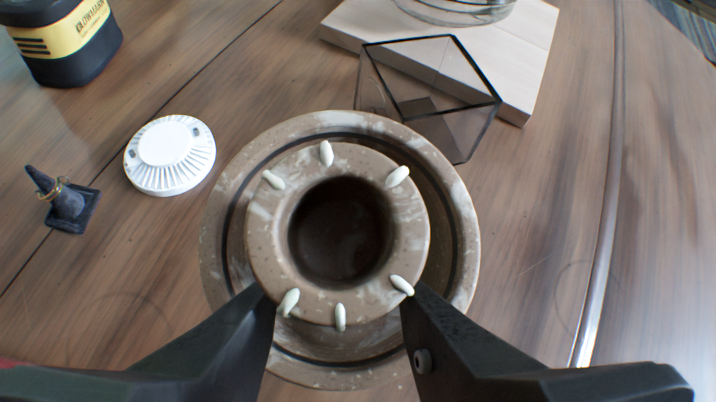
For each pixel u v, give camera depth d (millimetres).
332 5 422
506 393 58
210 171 301
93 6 301
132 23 384
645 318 273
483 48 380
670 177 353
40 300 234
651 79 437
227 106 334
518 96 350
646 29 507
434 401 90
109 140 306
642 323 271
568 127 366
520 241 297
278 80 355
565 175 335
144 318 241
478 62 367
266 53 372
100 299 242
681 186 350
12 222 259
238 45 375
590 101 392
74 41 295
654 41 493
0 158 286
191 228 276
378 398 233
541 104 377
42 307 232
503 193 318
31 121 308
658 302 281
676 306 281
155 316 242
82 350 223
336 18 379
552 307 272
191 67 355
